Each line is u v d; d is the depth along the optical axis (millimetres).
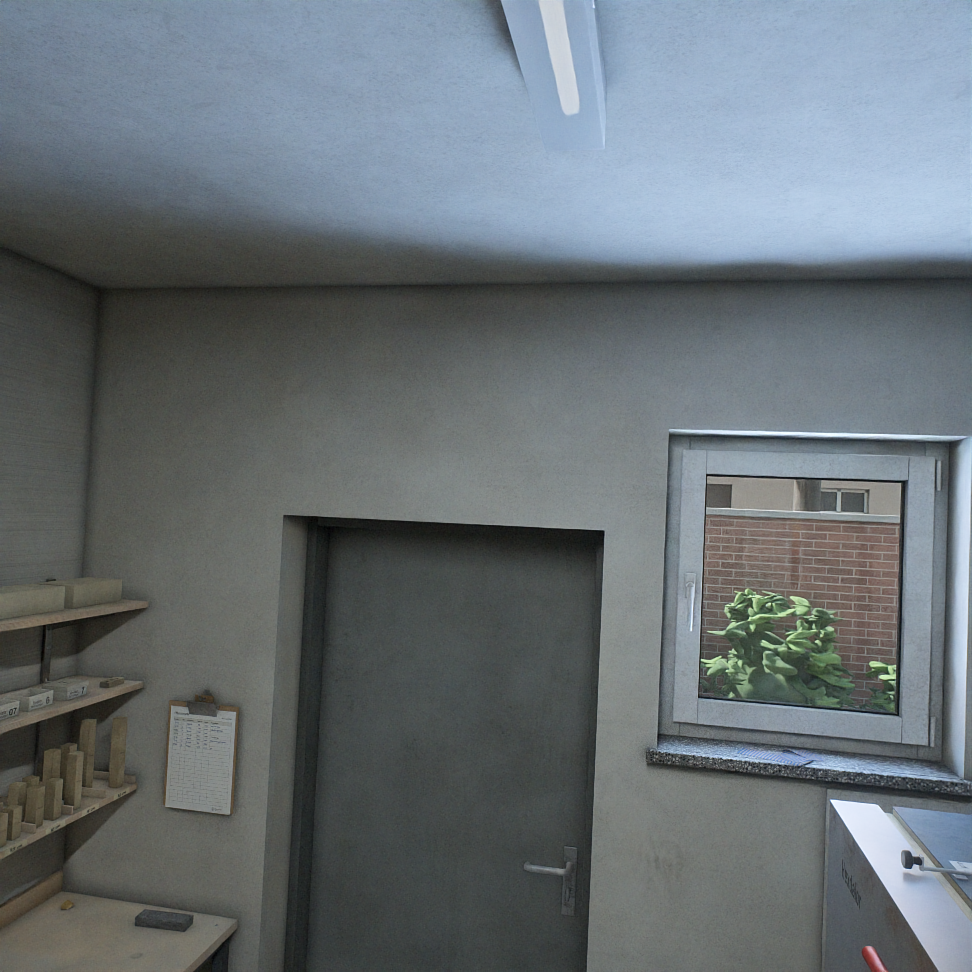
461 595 2584
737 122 1322
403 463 2344
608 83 1222
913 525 2182
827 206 1648
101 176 1668
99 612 2246
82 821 2498
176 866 2428
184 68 1236
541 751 2510
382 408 2365
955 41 1078
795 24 1058
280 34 1134
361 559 2656
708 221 1759
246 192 1717
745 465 2276
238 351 2466
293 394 2423
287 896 2542
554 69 1017
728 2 1020
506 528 2457
